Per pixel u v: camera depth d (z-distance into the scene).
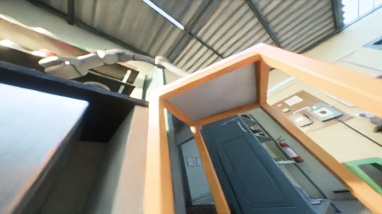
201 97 0.445
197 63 2.400
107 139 0.662
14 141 0.210
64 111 0.294
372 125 1.446
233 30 1.885
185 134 4.357
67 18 1.547
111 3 1.463
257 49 0.299
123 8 1.524
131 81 1.257
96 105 0.419
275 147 2.112
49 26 1.256
